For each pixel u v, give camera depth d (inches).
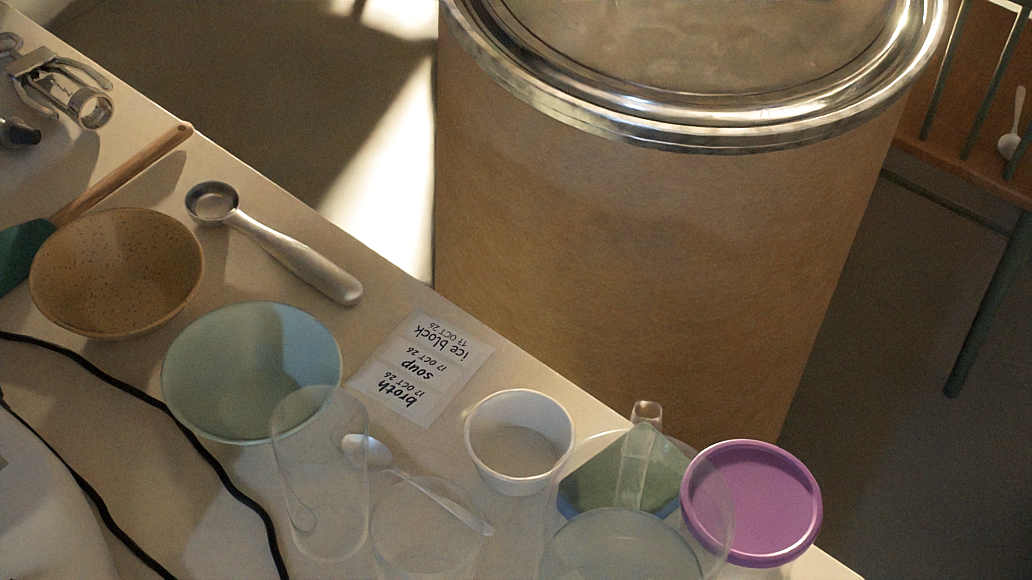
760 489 37.40
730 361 65.70
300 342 41.78
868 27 57.01
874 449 86.16
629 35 55.62
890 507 83.51
